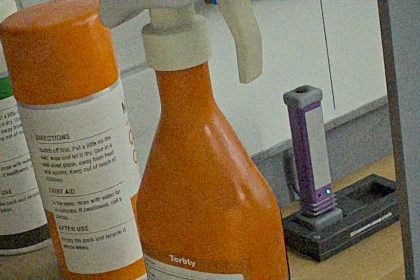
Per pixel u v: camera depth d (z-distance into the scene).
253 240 0.503
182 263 0.520
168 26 0.481
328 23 1.680
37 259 0.679
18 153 0.665
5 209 0.676
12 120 0.657
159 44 0.480
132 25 1.484
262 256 0.508
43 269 0.664
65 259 0.620
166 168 0.510
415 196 0.462
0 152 0.660
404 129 0.446
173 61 0.482
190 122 0.496
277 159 1.709
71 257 0.615
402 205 0.512
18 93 0.580
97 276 0.615
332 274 1.508
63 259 0.622
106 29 0.579
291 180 1.725
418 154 0.457
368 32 1.738
